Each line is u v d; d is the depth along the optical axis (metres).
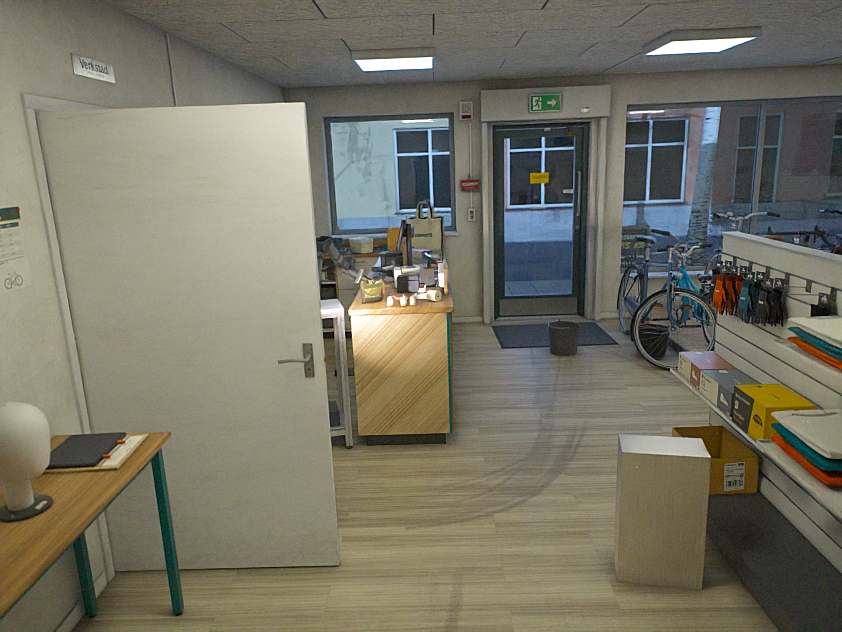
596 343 6.169
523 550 2.987
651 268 7.148
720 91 6.536
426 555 2.976
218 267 2.593
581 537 3.072
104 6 3.023
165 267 2.596
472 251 6.971
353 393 5.097
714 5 3.596
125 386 2.723
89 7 2.890
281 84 6.320
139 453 2.329
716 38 4.292
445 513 3.321
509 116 6.451
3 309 2.252
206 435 2.771
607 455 3.893
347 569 2.896
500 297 7.258
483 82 6.552
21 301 2.349
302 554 2.904
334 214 7.065
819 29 4.499
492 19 3.712
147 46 3.464
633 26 4.091
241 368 2.695
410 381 4.013
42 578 2.426
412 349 3.962
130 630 2.572
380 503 3.442
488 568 2.866
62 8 2.679
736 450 3.360
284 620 2.590
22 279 2.356
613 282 7.027
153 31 3.546
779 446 2.410
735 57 5.694
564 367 5.531
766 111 6.731
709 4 3.566
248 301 2.624
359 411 4.067
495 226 7.031
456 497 3.474
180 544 2.902
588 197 6.894
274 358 2.682
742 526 2.912
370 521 3.274
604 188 6.677
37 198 2.463
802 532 2.839
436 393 4.029
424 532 3.160
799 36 4.749
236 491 2.833
